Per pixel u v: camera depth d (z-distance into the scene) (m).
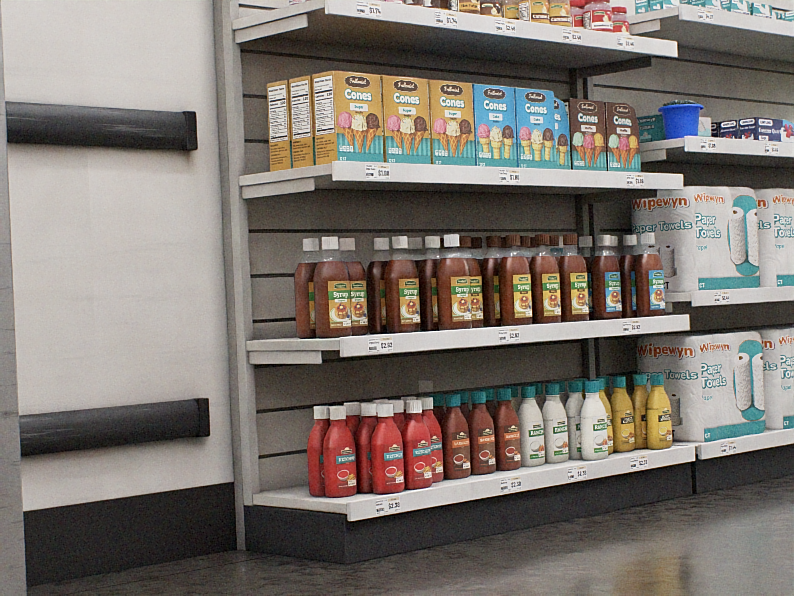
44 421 3.110
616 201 4.372
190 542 3.374
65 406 3.173
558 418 3.778
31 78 3.143
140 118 3.289
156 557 3.312
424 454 3.387
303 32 3.486
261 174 3.363
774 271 4.378
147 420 3.276
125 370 3.276
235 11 3.427
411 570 3.098
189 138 3.373
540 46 3.833
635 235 4.035
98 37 3.255
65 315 3.180
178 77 3.394
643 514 3.722
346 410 3.406
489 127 3.561
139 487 3.291
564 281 3.752
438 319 3.483
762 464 4.256
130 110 3.284
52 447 3.121
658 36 4.387
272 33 3.331
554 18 3.754
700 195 4.124
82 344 3.206
